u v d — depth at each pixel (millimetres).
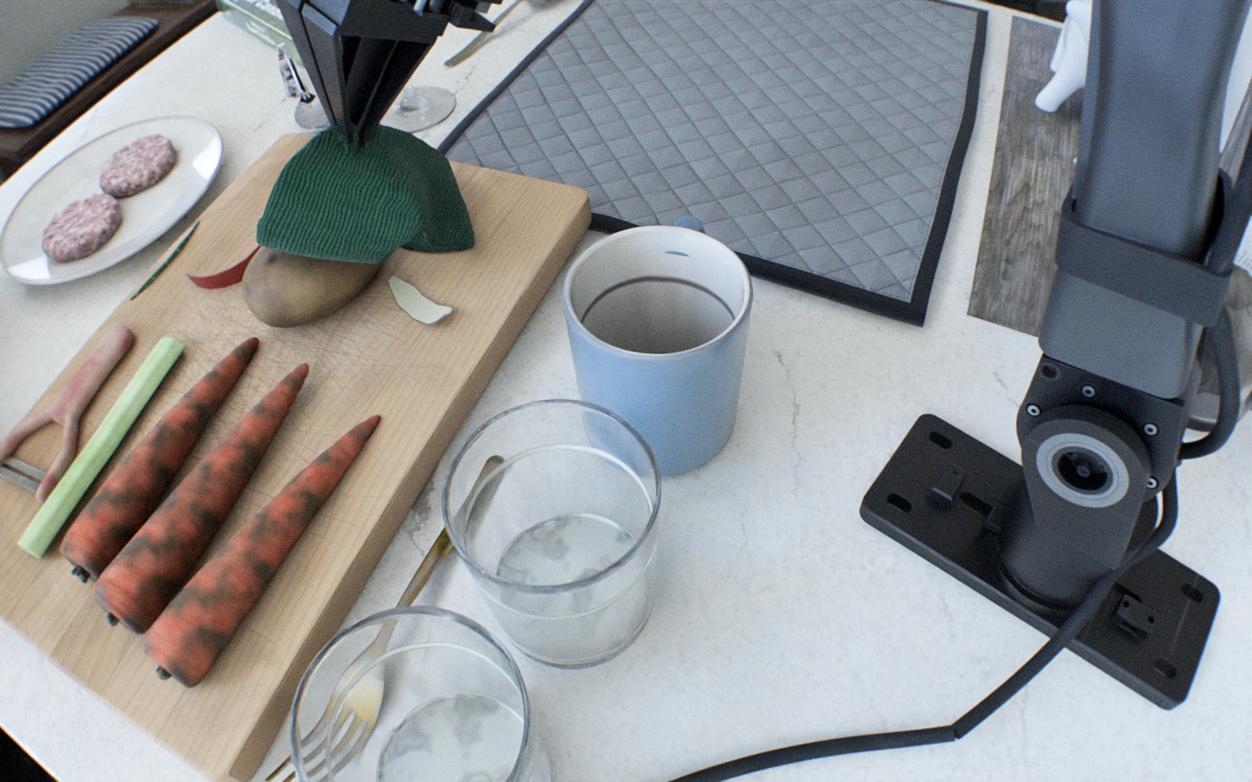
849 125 598
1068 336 257
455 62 692
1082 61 567
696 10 726
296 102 678
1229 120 557
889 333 473
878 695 342
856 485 410
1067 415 266
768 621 368
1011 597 355
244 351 444
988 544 367
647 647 364
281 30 719
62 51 1815
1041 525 307
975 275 496
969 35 683
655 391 356
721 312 408
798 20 709
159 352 444
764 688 349
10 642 369
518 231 500
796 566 385
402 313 464
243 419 400
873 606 369
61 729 340
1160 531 314
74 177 623
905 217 523
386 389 431
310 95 656
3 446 413
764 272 495
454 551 399
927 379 450
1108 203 216
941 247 504
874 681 347
